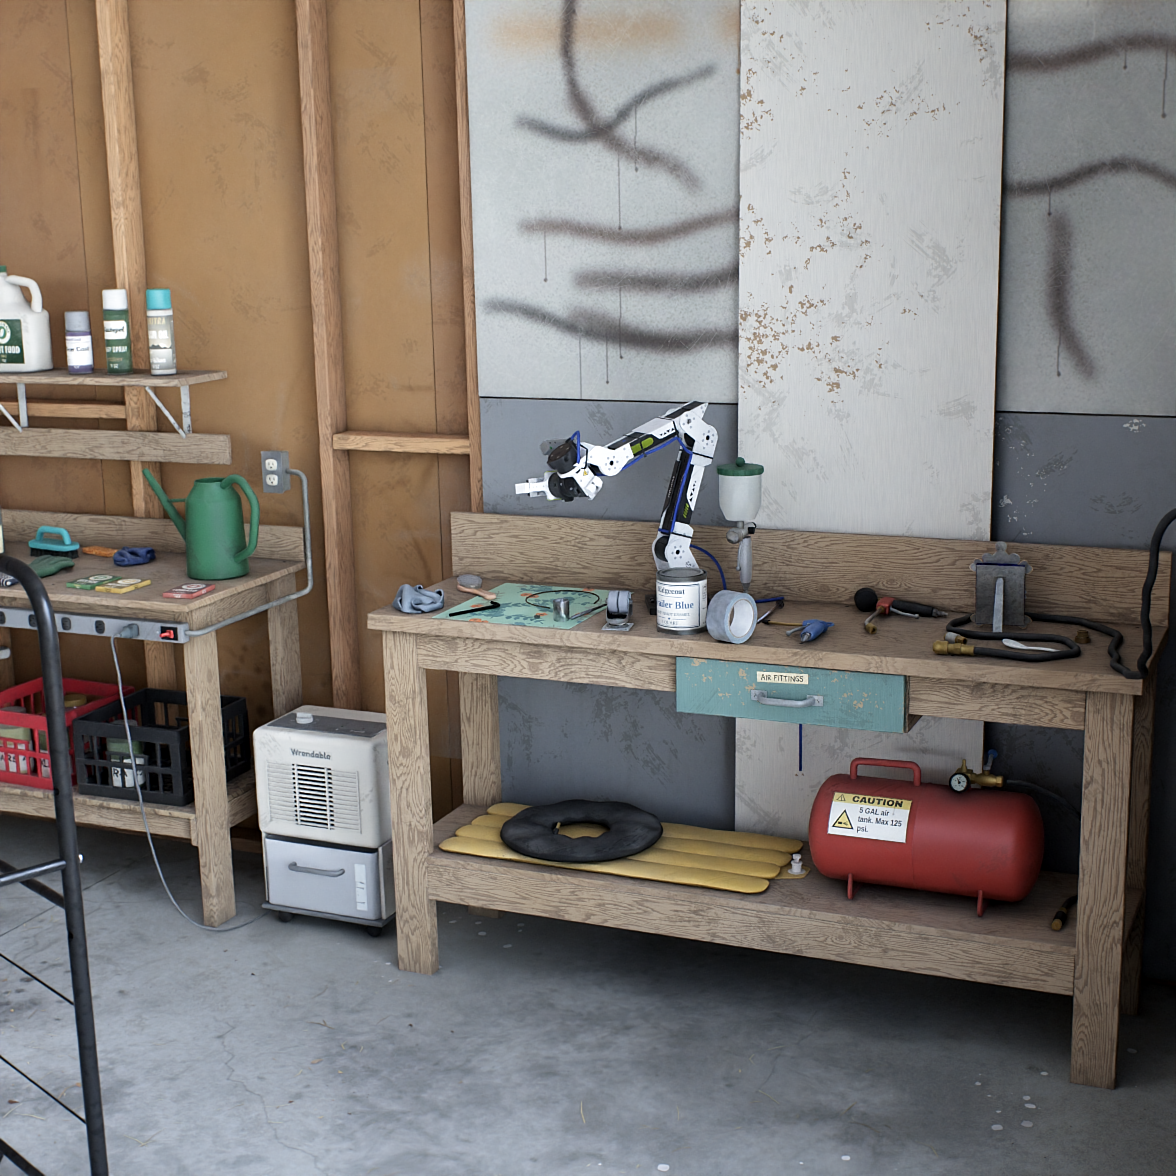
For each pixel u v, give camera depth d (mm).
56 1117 3676
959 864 3777
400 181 4597
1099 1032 3665
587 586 4351
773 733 4308
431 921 4284
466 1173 3434
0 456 5312
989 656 3632
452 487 4723
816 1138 3528
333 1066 3868
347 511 4839
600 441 4415
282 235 4769
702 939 3990
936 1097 3673
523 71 4292
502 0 4276
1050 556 3895
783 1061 3842
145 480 5026
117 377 4716
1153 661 3605
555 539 4367
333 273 4694
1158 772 4037
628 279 4297
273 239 4783
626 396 4362
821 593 4123
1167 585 3808
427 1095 3735
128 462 5128
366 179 4635
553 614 4013
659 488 4379
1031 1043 3889
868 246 4017
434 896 4254
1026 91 3843
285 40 4644
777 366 4149
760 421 4188
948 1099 3664
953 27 3861
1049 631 3817
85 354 4821
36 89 4988
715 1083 3756
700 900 3972
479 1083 3780
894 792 3878
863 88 3961
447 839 4301
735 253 4177
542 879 4124
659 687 3902
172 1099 3741
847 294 4054
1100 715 3529
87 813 4727
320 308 4668
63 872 2870
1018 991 4139
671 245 4236
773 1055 3870
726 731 4443
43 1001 4211
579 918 4106
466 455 4687
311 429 4859
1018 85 3847
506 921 4611
